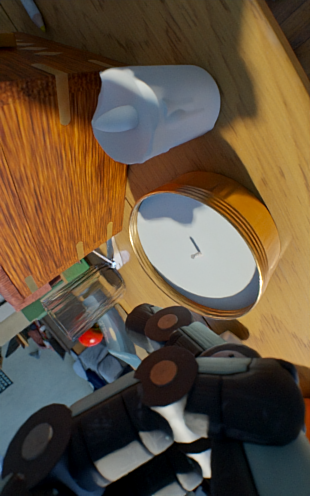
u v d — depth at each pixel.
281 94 0.088
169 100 0.078
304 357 0.160
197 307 0.171
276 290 0.146
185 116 0.086
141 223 0.167
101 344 3.368
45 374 3.643
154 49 0.112
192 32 0.096
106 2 0.112
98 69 0.107
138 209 0.159
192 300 0.177
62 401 3.680
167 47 0.107
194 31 0.095
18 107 0.088
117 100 0.087
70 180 0.139
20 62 0.099
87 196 0.162
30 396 3.427
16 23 0.171
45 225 0.145
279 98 0.089
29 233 0.137
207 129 0.111
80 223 0.175
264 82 0.089
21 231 0.131
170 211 0.140
